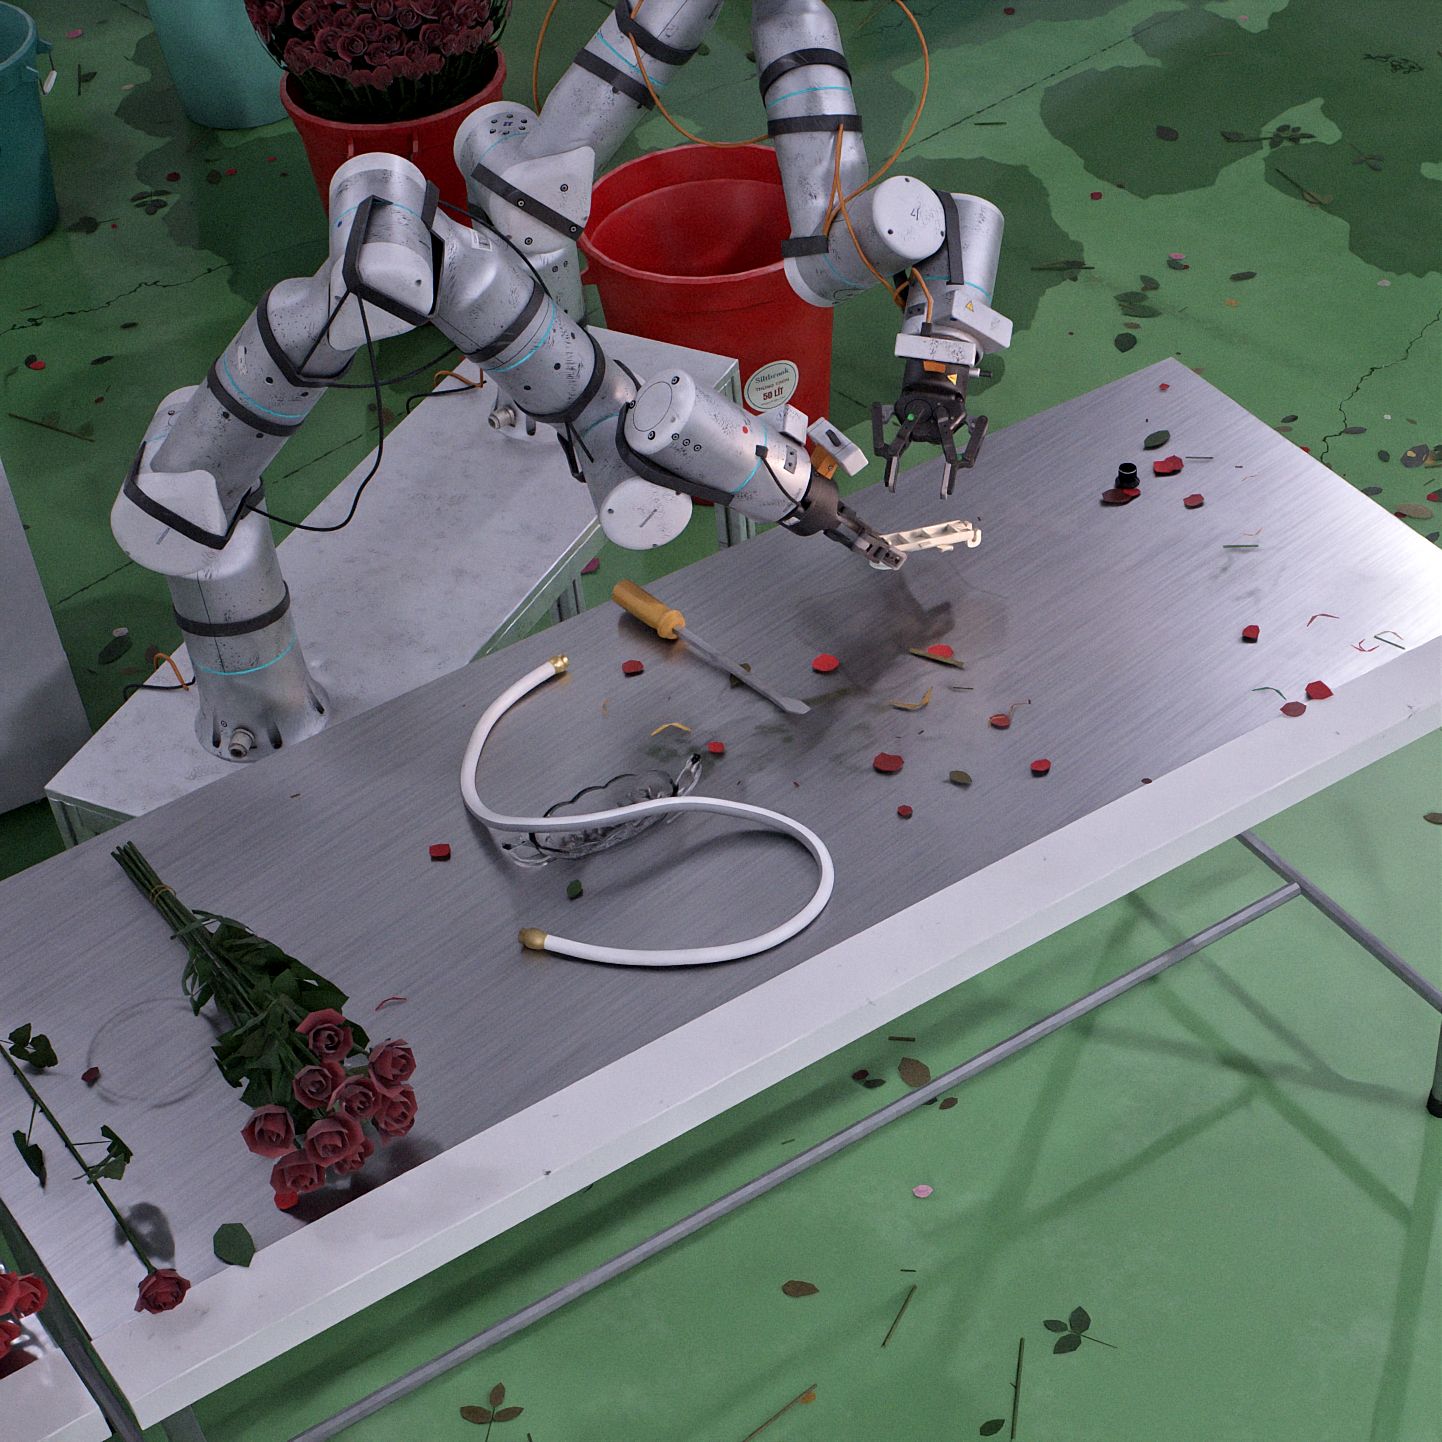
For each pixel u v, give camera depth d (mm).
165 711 3193
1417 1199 3751
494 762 3004
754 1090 2757
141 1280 2525
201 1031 2731
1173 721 3085
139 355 4961
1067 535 3300
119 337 4999
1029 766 3028
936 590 3223
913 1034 3913
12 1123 2643
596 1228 3664
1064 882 2909
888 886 2899
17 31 5080
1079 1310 3605
